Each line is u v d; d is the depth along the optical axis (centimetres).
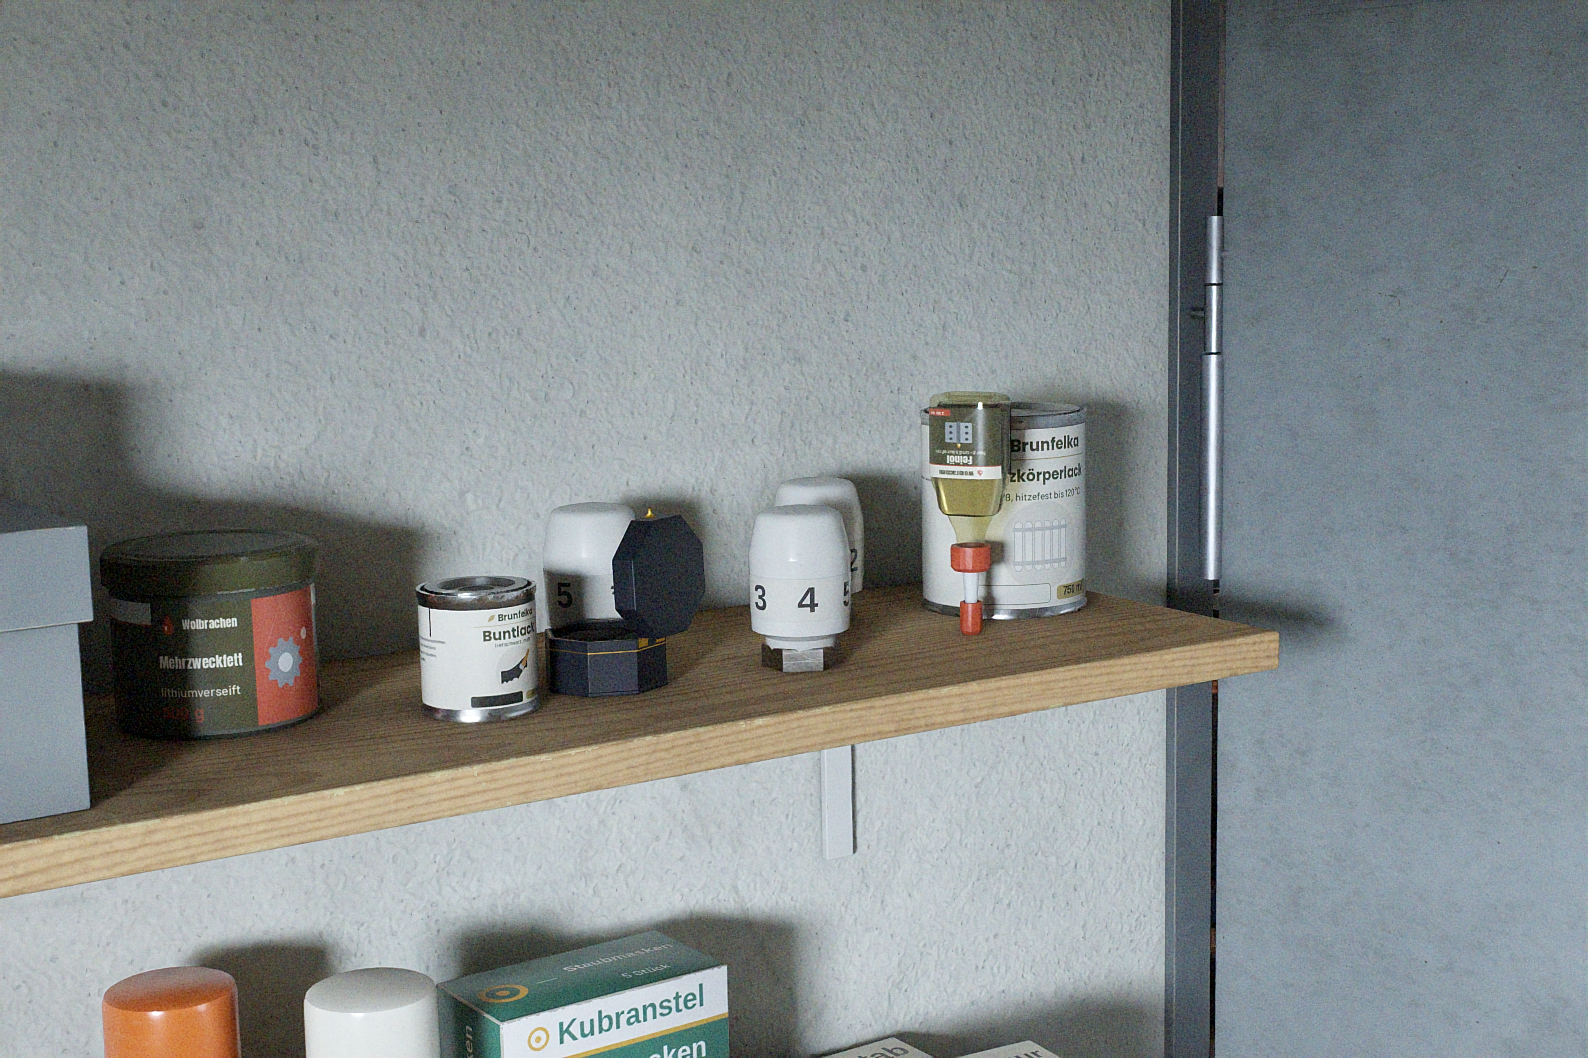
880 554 139.9
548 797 99.6
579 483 127.7
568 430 126.9
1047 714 148.9
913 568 141.4
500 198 122.9
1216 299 148.3
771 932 138.8
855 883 141.9
